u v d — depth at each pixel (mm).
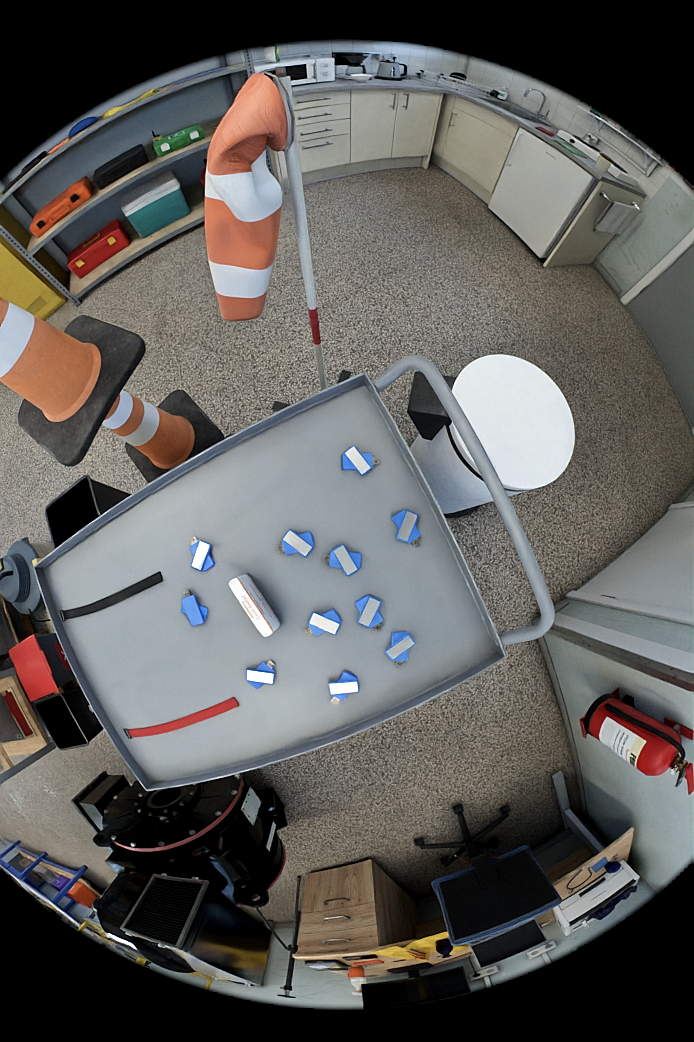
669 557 1025
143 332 1464
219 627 572
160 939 236
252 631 571
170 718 561
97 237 1213
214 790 1026
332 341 1449
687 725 458
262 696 564
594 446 1419
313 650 569
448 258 1482
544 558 1390
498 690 1357
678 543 1052
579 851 939
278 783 1334
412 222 1501
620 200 745
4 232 536
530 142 739
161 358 1453
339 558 568
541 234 1289
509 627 1374
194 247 1500
